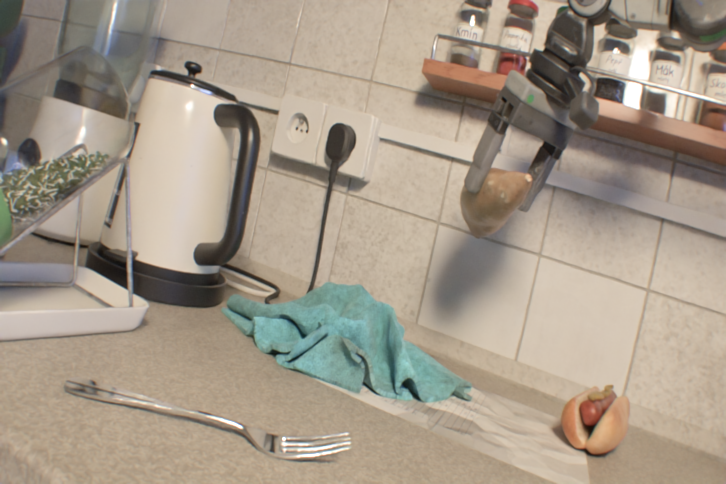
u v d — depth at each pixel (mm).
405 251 808
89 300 505
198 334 538
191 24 968
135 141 617
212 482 295
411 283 803
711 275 664
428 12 814
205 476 298
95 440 293
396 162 820
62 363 369
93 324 433
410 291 803
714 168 668
